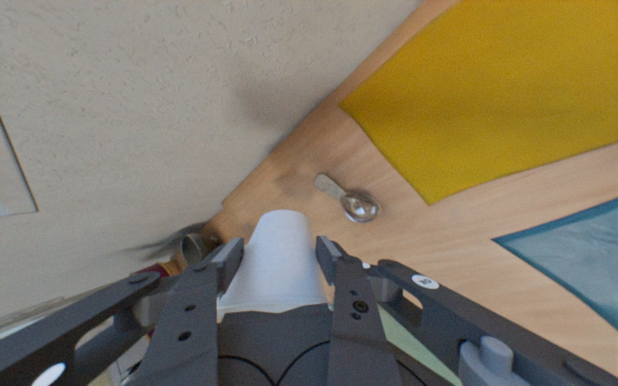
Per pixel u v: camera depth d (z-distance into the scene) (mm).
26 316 612
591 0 123
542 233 149
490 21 150
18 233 227
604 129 126
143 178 239
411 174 198
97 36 105
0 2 82
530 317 160
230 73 161
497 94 153
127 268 664
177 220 440
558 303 149
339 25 165
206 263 73
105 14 98
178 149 219
